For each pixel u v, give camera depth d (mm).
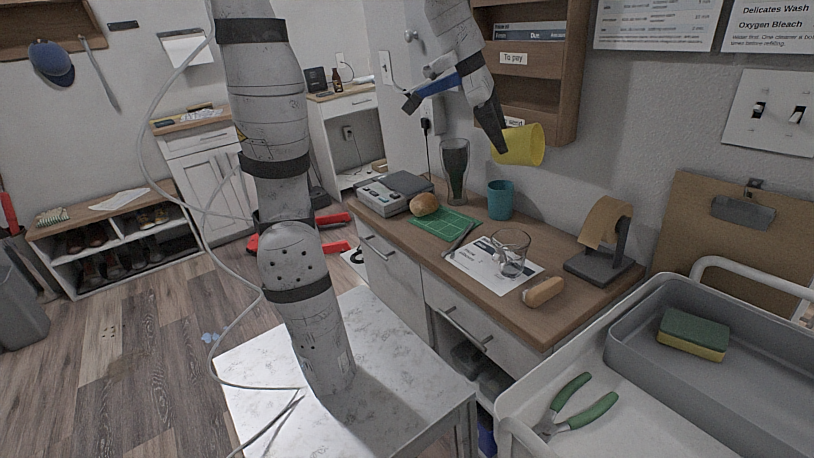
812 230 574
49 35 2187
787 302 636
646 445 536
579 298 775
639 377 599
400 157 1567
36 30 2152
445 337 1193
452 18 624
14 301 2012
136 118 2568
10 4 1943
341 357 664
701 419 536
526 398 607
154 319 2207
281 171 506
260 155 485
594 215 767
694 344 639
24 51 2156
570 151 888
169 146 2403
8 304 1999
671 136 698
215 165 2586
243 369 758
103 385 1826
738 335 663
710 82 620
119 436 1583
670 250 767
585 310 746
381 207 1135
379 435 612
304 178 560
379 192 1208
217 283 2448
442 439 1427
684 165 699
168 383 1794
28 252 2331
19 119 2259
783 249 612
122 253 2813
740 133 609
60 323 2269
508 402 575
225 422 1586
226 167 2630
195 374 1823
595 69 767
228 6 417
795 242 596
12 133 2265
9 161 2302
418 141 1409
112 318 2256
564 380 638
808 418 541
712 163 661
